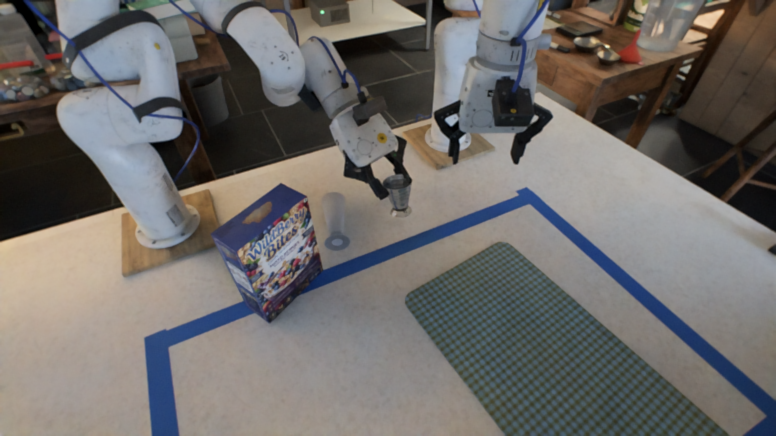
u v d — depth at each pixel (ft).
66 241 2.669
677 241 2.628
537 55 4.704
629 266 2.478
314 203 2.930
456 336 2.126
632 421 1.810
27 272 2.479
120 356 2.069
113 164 2.136
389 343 2.111
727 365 2.008
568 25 4.804
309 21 10.674
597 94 4.164
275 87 2.083
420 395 1.912
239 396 1.915
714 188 6.617
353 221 2.788
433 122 3.297
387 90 9.292
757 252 2.553
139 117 1.952
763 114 6.966
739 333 2.138
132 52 1.987
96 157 2.091
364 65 10.332
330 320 2.215
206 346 2.106
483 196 2.973
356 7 11.537
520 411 1.846
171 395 1.920
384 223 2.772
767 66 6.703
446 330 2.153
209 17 2.116
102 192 6.659
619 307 2.262
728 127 7.515
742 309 2.247
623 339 2.118
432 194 2.994
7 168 7.171
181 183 6.819
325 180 3.127
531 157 3.332
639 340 2.113
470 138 3.421
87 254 2.583
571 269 2.464
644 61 4.179
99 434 1.797
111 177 2.202
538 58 4.705
